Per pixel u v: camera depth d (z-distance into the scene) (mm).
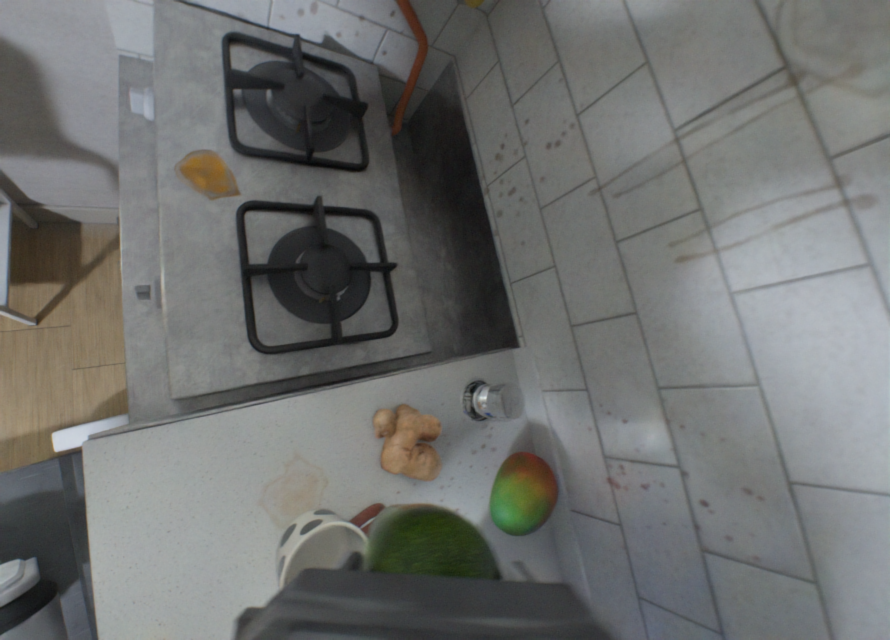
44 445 825
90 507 284
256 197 463
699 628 389
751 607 345
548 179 522
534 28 518
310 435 398
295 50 522
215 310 405
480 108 634
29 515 679
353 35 595
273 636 83
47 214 896
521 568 149
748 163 324
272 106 508
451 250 740
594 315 477
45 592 419
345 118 575
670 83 373
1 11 437
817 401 296
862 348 271
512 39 556
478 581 105
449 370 528
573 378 514
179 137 426
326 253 473
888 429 261
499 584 104
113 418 780
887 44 244
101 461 295
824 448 294
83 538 702
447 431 500
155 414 458
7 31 463
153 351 473
